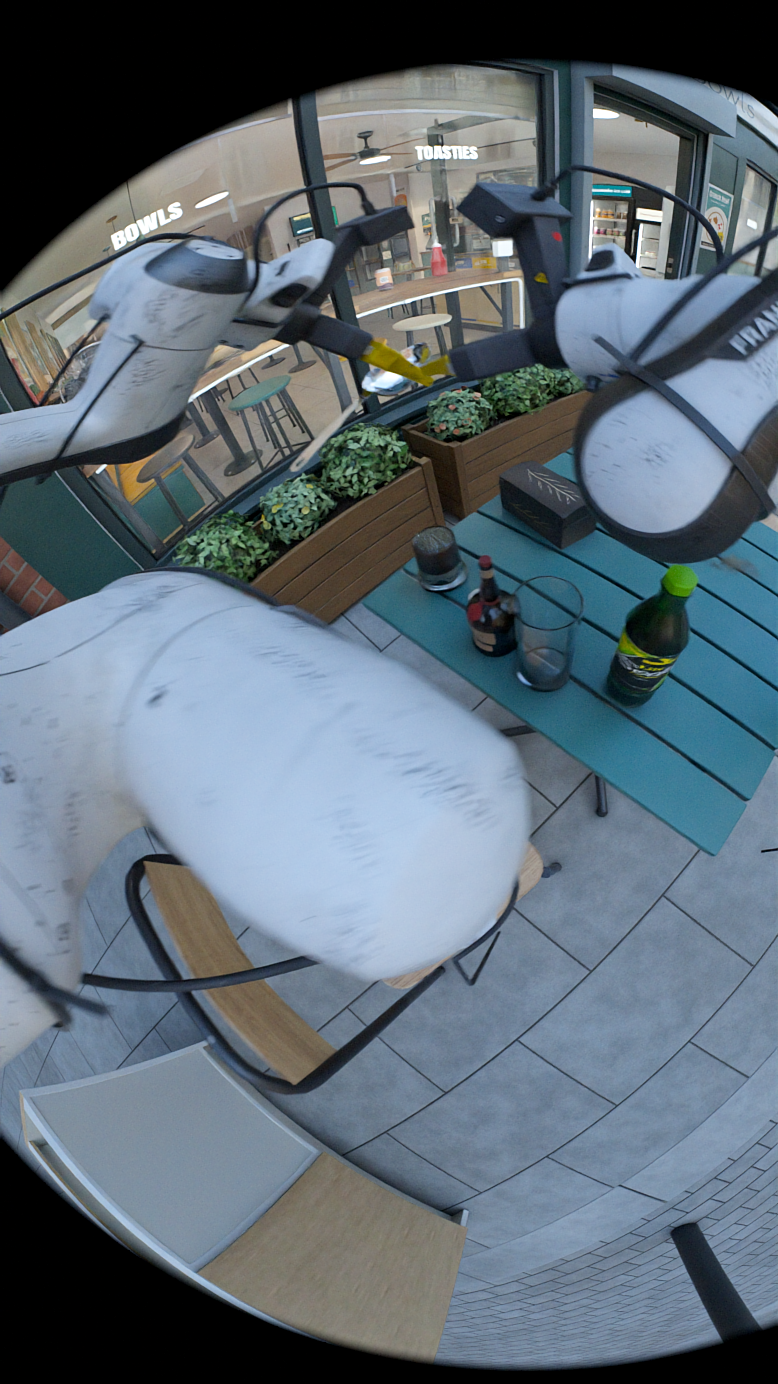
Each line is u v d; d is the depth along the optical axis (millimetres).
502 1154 735
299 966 150
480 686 523
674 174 1165
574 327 176
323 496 1053
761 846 1104
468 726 118
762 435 116
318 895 83
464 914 99
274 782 85
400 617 566
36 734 62
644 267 1562
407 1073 859
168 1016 845
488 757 111
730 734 492
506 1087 846
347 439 1043
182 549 847
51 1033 611
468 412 1193
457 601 576
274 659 105
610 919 1045
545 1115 802
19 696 55
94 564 749
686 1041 885
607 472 157
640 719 502
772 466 126
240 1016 316
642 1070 856
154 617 105
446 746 105
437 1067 871
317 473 1236
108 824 102
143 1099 368
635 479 151
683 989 953
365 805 88
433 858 90
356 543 1237
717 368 108
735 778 470
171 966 283
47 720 67
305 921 85
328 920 84
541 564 598
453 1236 444
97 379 93
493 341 209
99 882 1021
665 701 511
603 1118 790
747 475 129
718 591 579
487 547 614
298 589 1179
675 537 164
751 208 1222
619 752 487
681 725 498
